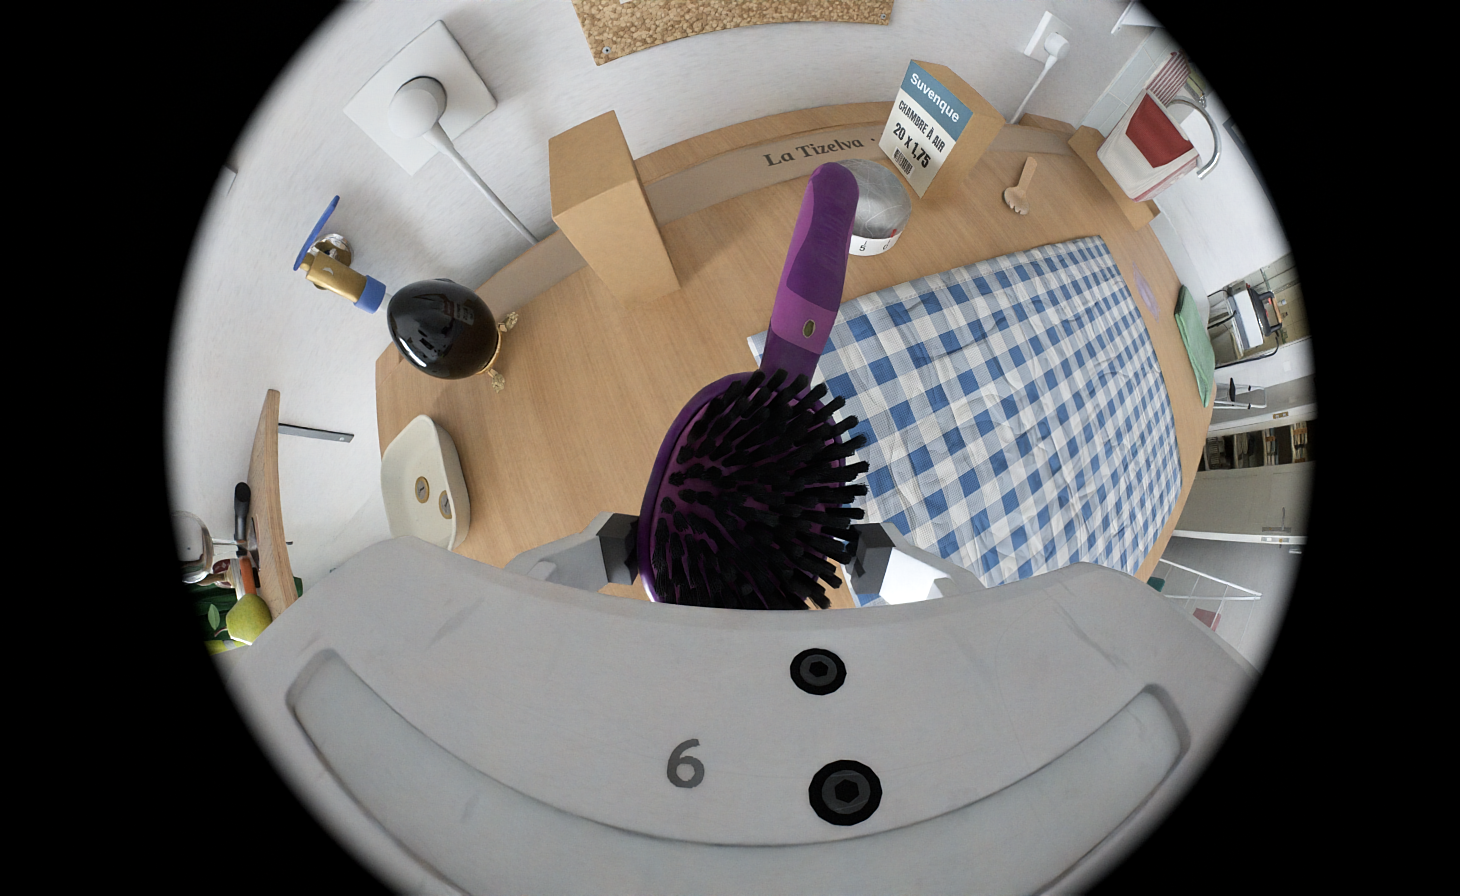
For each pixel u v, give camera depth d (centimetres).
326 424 19.8
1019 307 18.2
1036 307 18.1
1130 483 15.6
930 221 19.8
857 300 18.5
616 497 18.0
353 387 20.6
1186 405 16.0
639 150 21.2
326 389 17.0
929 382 17.7
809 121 21.8
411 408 19.7
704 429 8.2
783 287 10.8
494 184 16.5
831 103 22.2
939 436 17.3
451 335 13.3
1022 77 16.4
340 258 10.1
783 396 8.6
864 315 18.3
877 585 8.4
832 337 18.2
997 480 16.7
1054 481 16.4
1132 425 16.3
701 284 19.5
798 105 21.7
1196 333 15.9
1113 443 16.3
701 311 19.3
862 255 19.2
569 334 19.5
